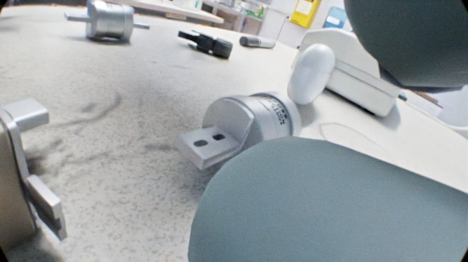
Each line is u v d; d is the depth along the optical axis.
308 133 0.145
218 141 0.071
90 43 0.156
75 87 0.101
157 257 0.051
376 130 0.207
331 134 0.157
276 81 0.235
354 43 0.237
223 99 0.077
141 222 0.057
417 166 0.164
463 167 0.219
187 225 0.061
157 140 0.089
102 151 0.074
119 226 0.054
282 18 3.485
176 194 0.069
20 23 0.150
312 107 0.198
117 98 0.105
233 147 0.071
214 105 0.080
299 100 0.174
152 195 0.066
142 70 0.143
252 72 0.234
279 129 0.080
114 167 0.070
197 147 0.064
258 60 0.302
